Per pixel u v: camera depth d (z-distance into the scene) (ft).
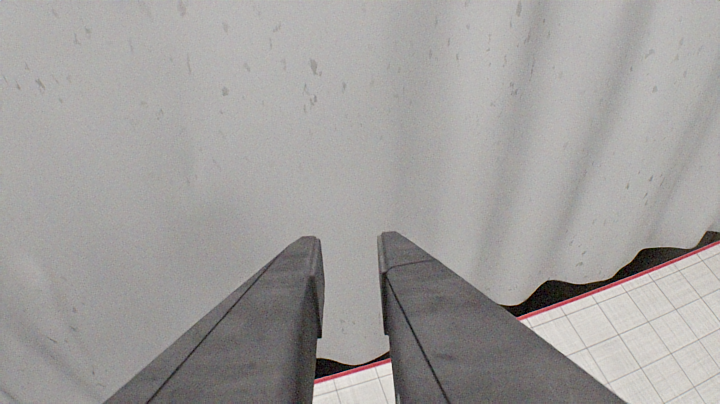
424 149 0.922
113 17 0.564
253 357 0.259
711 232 2.377
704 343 1.285
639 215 1.258
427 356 0.253
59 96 0.576
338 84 0.702
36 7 0.498
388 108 0.764
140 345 1.043
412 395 0.228
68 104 0.589
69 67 0.564
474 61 0.797
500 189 1.055
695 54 0.904
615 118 1.044
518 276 1.329
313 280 0.359
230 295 0.328
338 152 0.791
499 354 0.249
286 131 0.778
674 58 0.913
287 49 0.668
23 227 0.728
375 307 1.144
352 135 0.773
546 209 1.139
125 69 0.613
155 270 0.843
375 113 0.758
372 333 1.223
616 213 1.242
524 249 1.247
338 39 0.653
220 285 0.982
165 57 0.648
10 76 0.543
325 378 1.291
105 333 0.975
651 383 1.217
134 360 1.078
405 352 0.261
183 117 0.721
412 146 0.880
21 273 0.764
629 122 1.046
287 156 0.817
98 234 0.754
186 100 0.707
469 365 0.243
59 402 1.094
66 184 0.677
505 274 1.335
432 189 1.015
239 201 0.881
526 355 0.246
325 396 1.253
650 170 1.138
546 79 0.896
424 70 0.790
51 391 1.060
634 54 0.924
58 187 0.688
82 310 0.901
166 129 0.708
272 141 0.798
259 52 0.683
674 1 0.833
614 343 1.316
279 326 0.288
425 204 1.041
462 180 0.987
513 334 0.265
